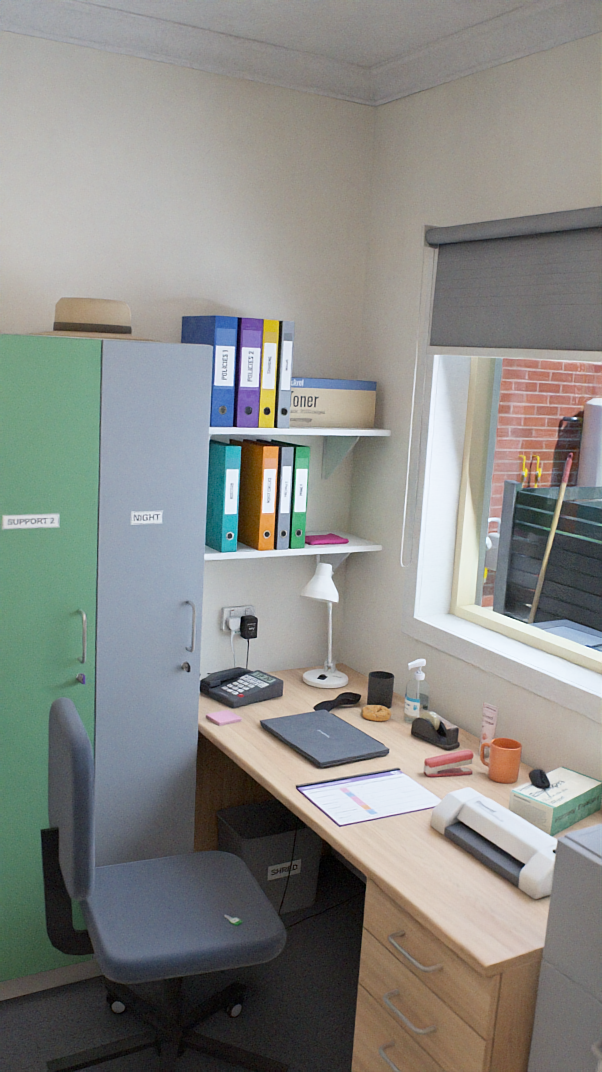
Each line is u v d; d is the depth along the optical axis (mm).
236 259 3019
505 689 2729
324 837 2207
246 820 3260
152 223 2866
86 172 2743
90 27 2651
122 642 2556
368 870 2051
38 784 2510
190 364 2509
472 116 2746
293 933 3046
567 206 2447
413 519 3045
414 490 3034
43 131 2664
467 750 2557
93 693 2541
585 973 1644
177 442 2530
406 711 2896
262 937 2190
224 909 2295
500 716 2751
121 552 2509
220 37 2784
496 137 2664
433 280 2907
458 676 2909
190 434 2544
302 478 2975
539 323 2518
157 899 2320
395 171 3080
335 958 2927
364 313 3268
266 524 2942
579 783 2351
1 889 2511
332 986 2791
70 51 2659
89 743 2024
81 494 2428
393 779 2486
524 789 2301
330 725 2788
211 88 2878
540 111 2512
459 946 1789
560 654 2706
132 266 2860
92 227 2781
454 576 3102
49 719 2285
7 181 2642
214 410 2789
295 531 2997
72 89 2681
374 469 3254
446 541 3073
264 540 2949
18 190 2661
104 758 2591
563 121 2444
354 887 3340
